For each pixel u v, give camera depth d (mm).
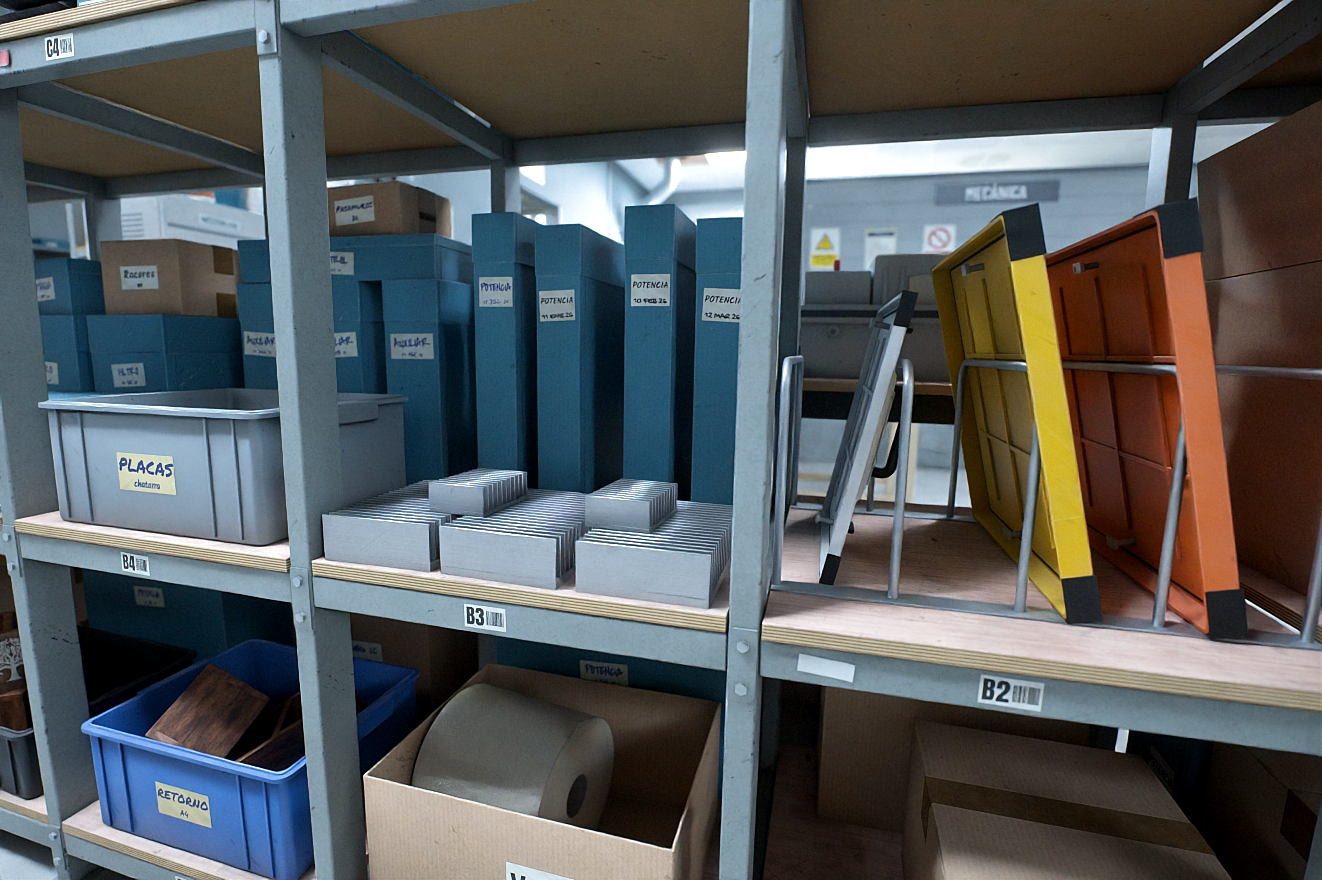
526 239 907
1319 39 690
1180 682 488
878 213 4526
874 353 860
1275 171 707
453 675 1205
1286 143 685
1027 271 546
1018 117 902
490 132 1048
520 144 1113
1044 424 559
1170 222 512
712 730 871
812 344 1205
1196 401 524
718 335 816
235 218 2080
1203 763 811
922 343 1155
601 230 6819
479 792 804
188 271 1140
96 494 824
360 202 1056
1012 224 544
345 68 739
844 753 944
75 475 830
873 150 6593
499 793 793
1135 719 506
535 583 651
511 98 926
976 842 646
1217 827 767
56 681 913
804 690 1498
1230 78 713
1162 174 852
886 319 840
